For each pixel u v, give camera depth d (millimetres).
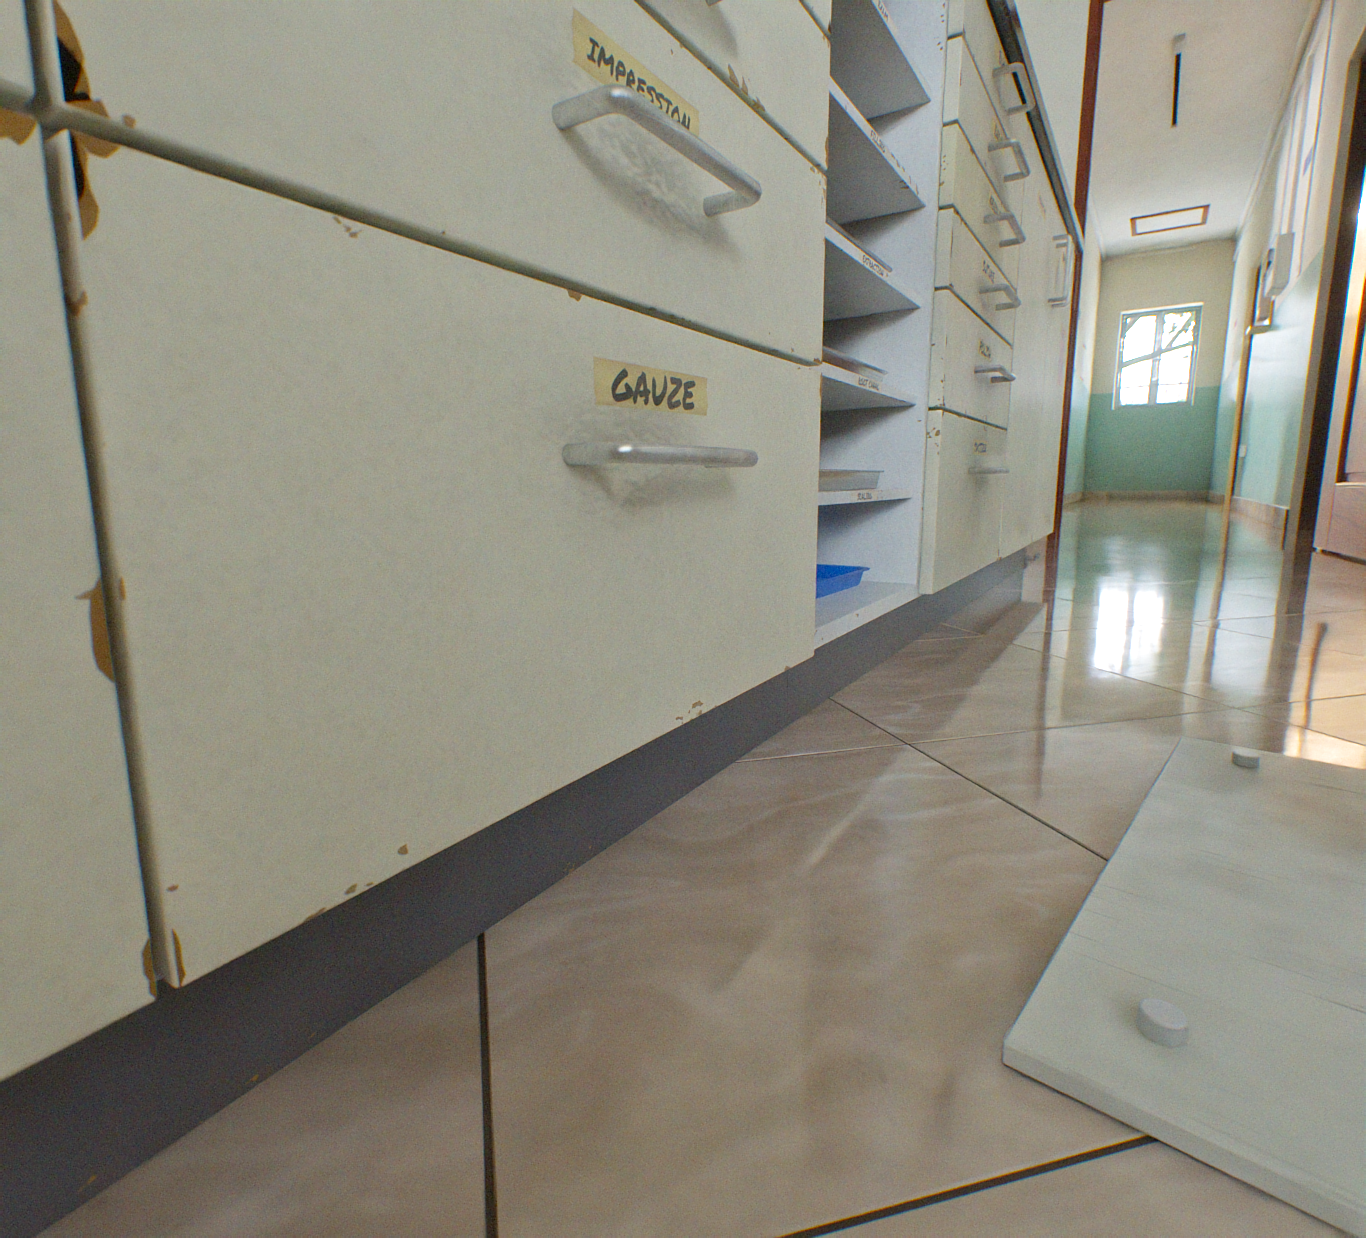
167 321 199
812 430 577
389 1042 335
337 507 245
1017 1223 251
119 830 199
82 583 188
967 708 817
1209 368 8555
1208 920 399
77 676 188
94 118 182
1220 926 394
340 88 233
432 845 291
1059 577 1903
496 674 313
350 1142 284
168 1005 278
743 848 509
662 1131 287
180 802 212
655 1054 326
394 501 263
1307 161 4020
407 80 253
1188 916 403
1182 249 8506
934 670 982
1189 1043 312
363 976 350
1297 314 3871
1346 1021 324
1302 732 730
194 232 202
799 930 415
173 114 196
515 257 302
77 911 193
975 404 1076
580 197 331
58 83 176
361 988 350
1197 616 1348
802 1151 278
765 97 467
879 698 858
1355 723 755
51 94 177
